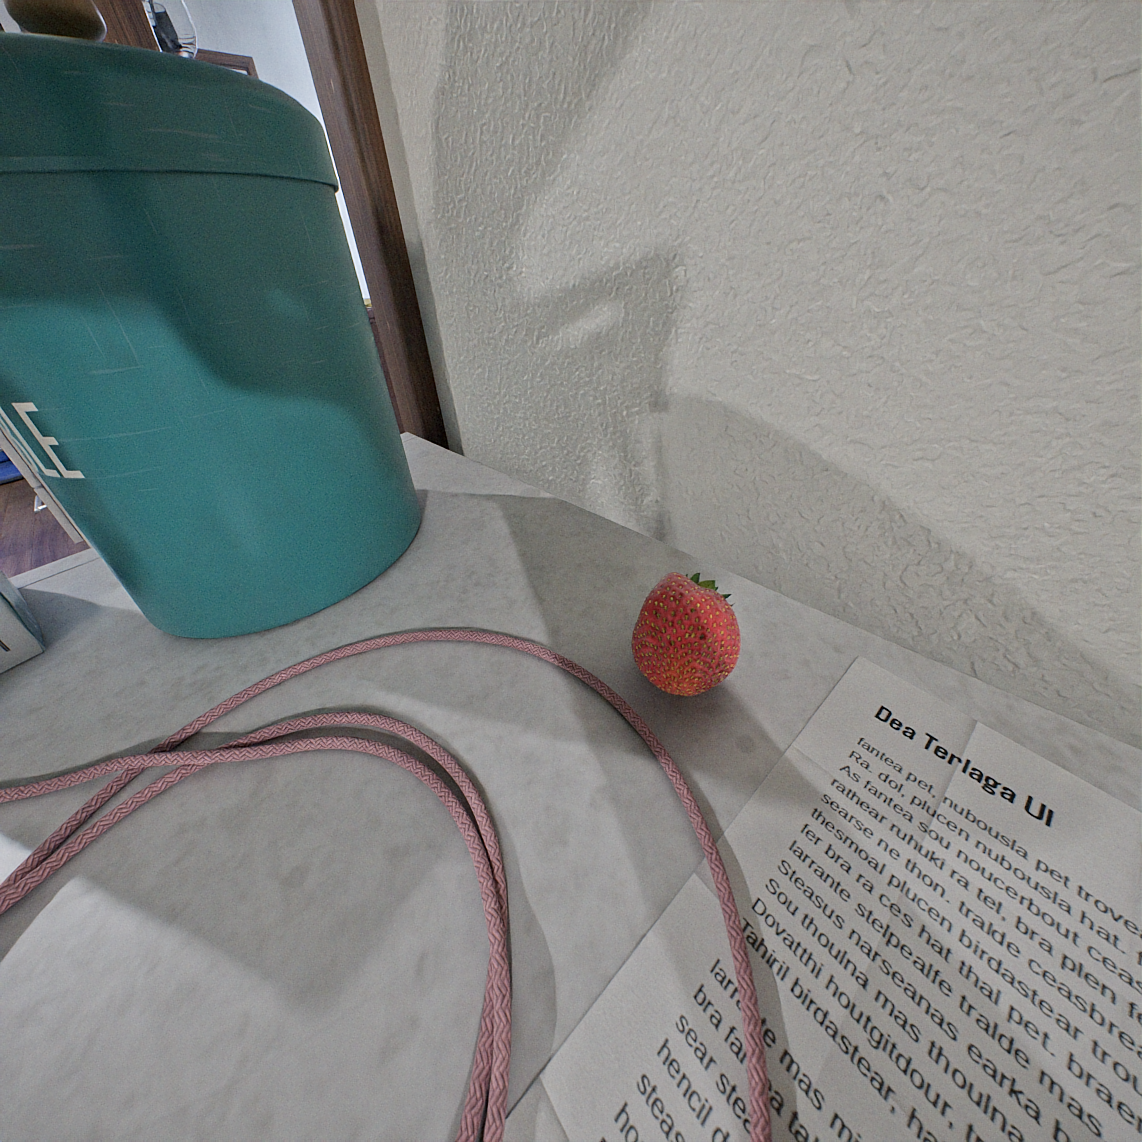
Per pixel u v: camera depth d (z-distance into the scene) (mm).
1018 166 104
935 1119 69
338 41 233
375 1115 73
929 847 98
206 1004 86
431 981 86
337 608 179
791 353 154
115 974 90
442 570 194
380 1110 74
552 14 164
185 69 107
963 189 111
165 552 146
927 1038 75
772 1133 69
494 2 178
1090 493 117
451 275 268
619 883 97
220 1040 82
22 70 91
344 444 165
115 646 170
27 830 116
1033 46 96
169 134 107
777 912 91
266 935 94
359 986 86
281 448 147
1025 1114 69
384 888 99
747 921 90
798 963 84
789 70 125
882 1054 74
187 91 107
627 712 127
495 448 312
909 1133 68
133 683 154
